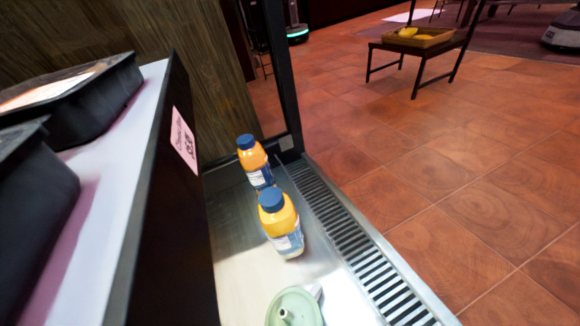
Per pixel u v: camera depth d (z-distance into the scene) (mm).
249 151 446
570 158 928
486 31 2331
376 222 877
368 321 310
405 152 1154
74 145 133
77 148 133
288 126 560
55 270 65
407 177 1022
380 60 2289
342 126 1465
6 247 56
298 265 391
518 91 1375
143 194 66
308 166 598
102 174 103
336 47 3023
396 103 1556
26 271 58
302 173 576
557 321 563
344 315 321
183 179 104
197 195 114
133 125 144
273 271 392
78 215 83
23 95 135
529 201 820
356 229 423
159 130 102
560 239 704
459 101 1419
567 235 709
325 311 330
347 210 453
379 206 931
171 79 192
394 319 311
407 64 2063
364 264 374
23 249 59
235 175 568
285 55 425
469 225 795
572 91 1270
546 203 801
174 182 91
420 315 308
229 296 374
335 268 375
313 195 510
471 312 610
